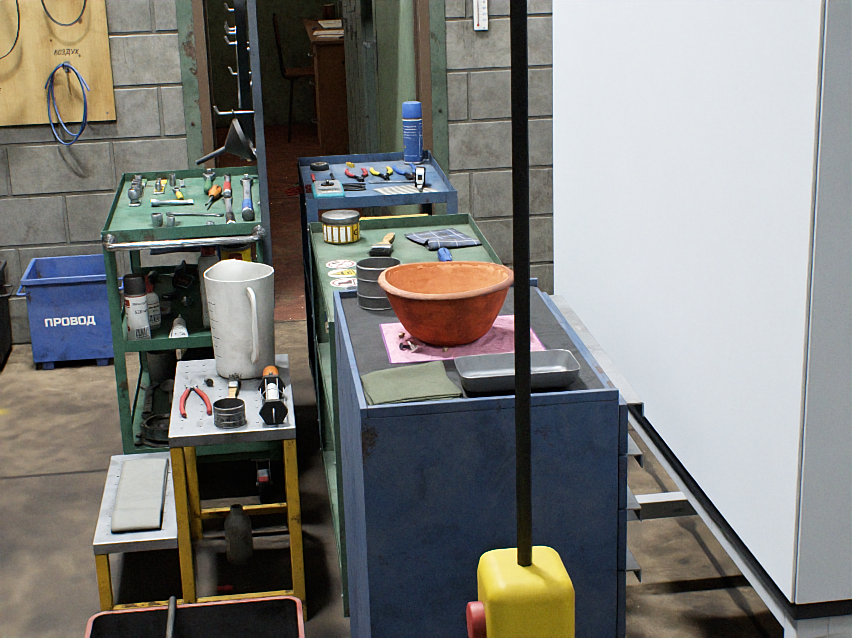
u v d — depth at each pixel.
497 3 5.620
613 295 2.969
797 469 2.027
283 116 10.445
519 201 0.857
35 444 4.778
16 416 5.031
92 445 4.754
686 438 2.537
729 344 2.275
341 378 2.839
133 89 5.548
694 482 2.529
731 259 2.237
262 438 3.444
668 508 3.694
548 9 5.651
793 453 2.037
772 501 2.134
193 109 5.594
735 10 2.142
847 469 2.030
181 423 3.492
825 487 2.034
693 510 3.705
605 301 3.039
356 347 2.648
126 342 4.085
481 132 5.764
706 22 2.275
